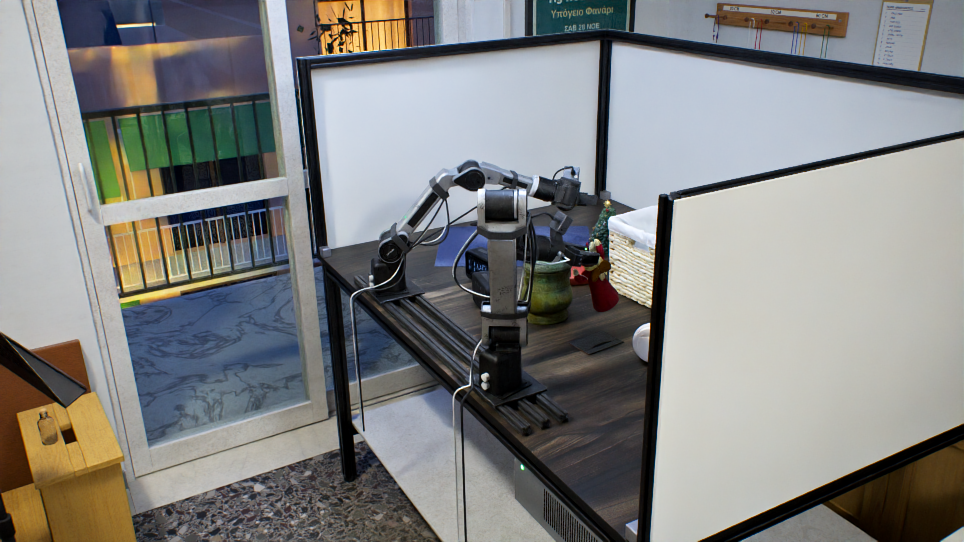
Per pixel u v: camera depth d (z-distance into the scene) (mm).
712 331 1190
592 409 1707
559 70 2794
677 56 2566
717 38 3105
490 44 2603
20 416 2408
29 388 2535
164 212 2665
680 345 1167
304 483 2865
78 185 2515
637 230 2093
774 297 1233
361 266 2459
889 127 1995
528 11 3026
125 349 2745
